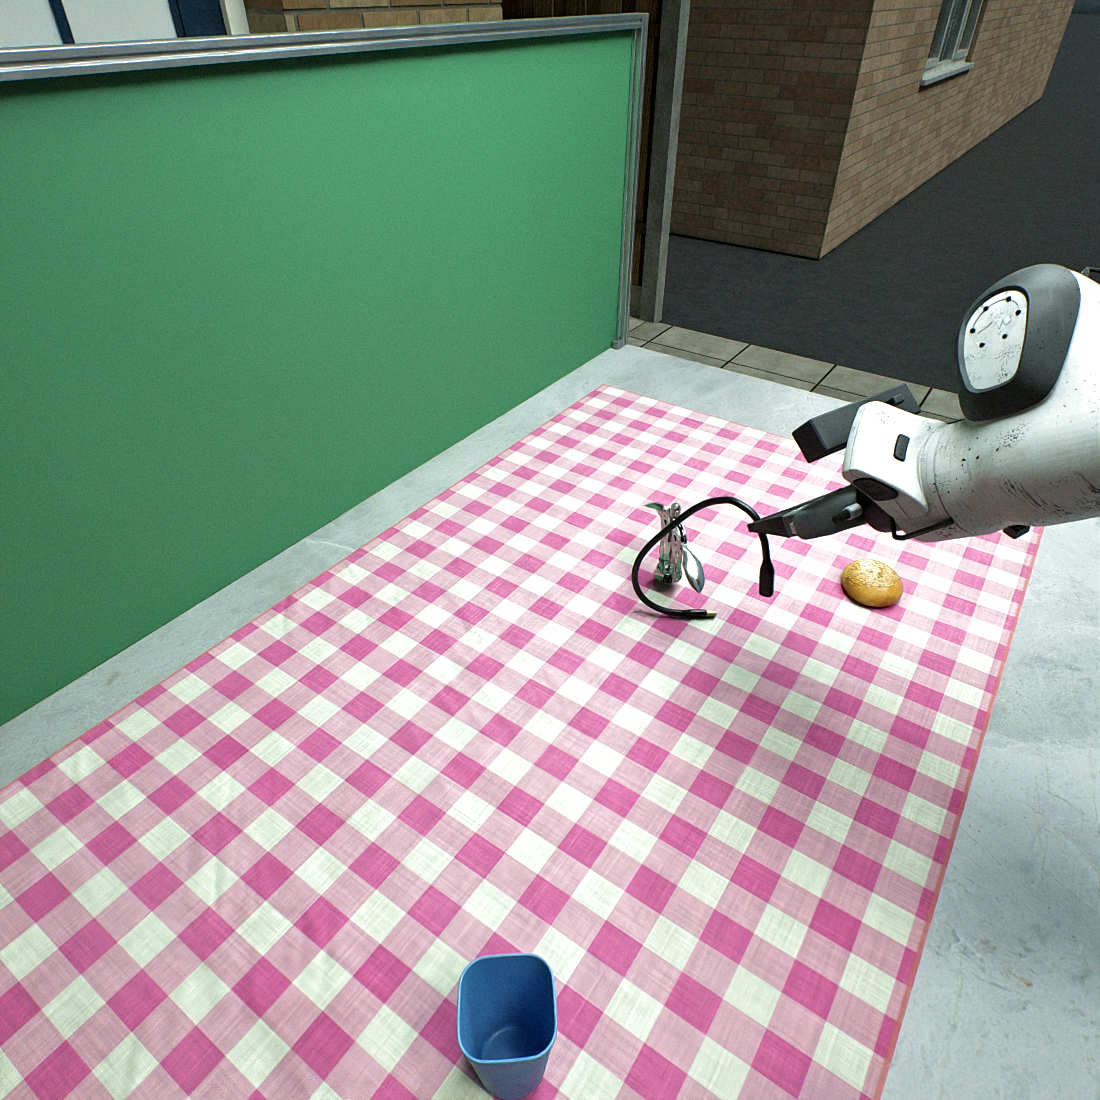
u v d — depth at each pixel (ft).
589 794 2.344
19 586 2.440
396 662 2.793
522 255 4.011
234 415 2.884
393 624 2.957
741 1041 1.801
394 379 3.538
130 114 2.223
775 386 4.710
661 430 4.235
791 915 2.044
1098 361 1.512
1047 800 2.339
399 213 3.207
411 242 3.322
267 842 2.210
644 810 2.300
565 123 3.918
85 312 2.313
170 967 1.930
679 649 2.853
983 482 1.673
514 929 2.011
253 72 2.480
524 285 4.120
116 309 2.386
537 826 2.255
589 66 3.916
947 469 1.744
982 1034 1.819
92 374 2.395
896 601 3.028
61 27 5.370
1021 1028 1.830
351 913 2.044
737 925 2.022
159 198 2.375
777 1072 1.750
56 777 2.387
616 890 2.098
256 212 2.664
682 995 1.882
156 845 2.201
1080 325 1.554
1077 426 1.492
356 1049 1.784
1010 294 1.648
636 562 2.857
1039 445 1.550
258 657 2.811
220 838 2.220
